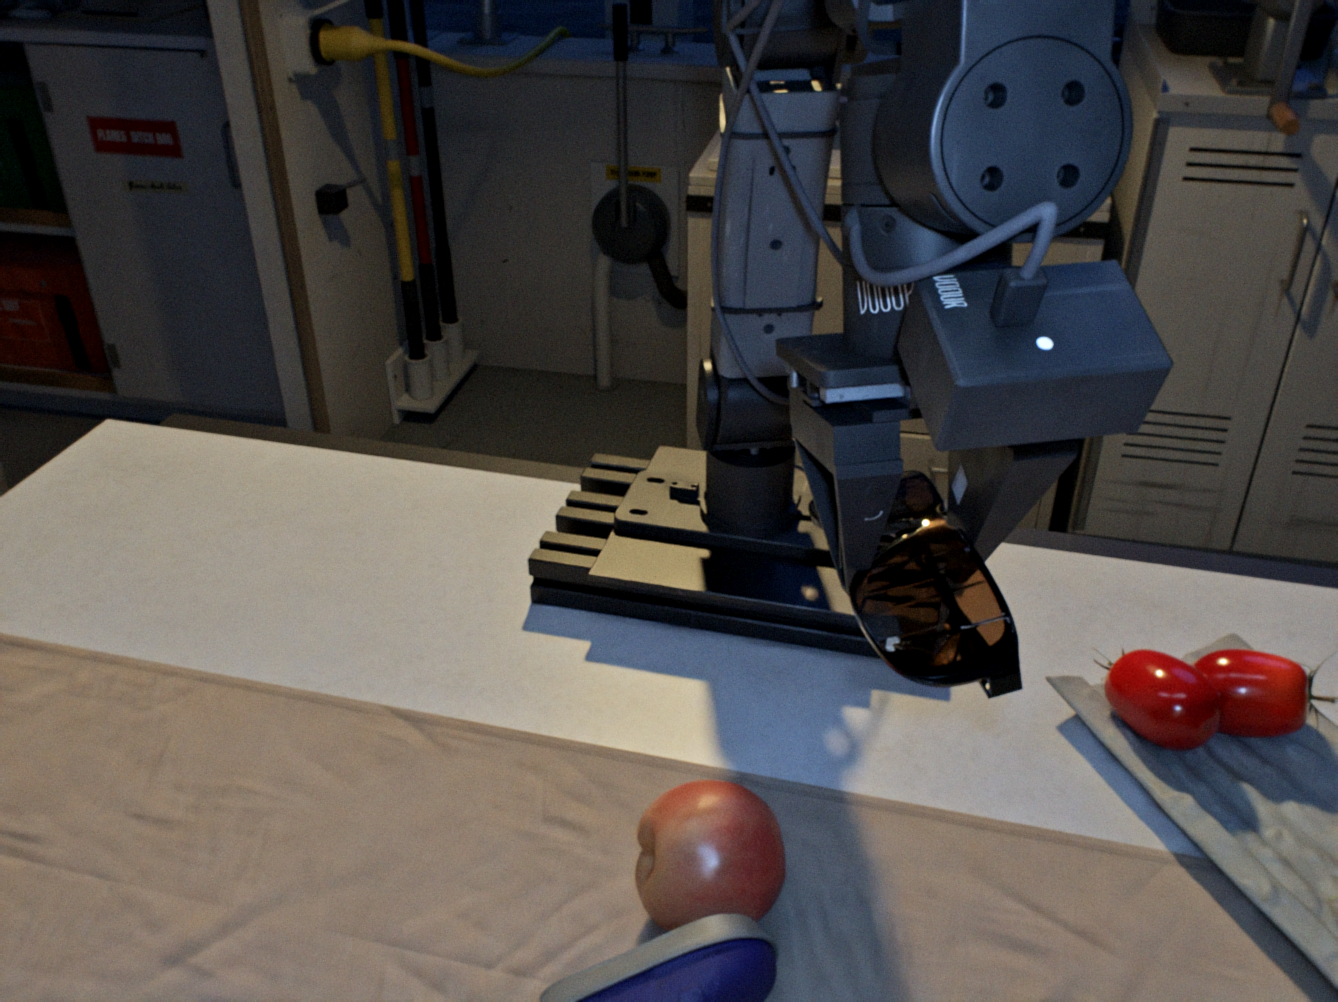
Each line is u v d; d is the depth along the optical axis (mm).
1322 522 2269
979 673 464
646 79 2689
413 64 2780
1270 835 708
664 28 2719
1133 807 736
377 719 804
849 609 826
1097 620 891
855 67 463
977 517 491
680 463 992
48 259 2812
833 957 647
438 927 664
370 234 2690
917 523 519
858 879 690
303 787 753
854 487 448
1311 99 1906
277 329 2427
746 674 842
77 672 845
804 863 700
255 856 707
